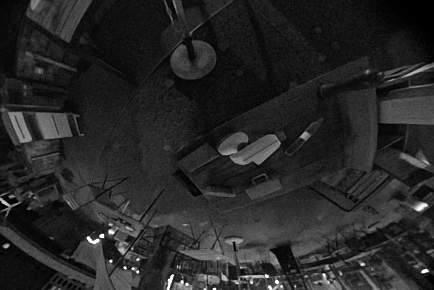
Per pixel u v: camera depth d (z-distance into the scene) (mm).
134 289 3347
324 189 1037
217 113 904
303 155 329
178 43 563
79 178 2082
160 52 632
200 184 518
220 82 738
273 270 1770
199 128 1021
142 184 1665
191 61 604
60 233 3783
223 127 352
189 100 881
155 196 1762
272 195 466
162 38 544
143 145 1251
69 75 775
